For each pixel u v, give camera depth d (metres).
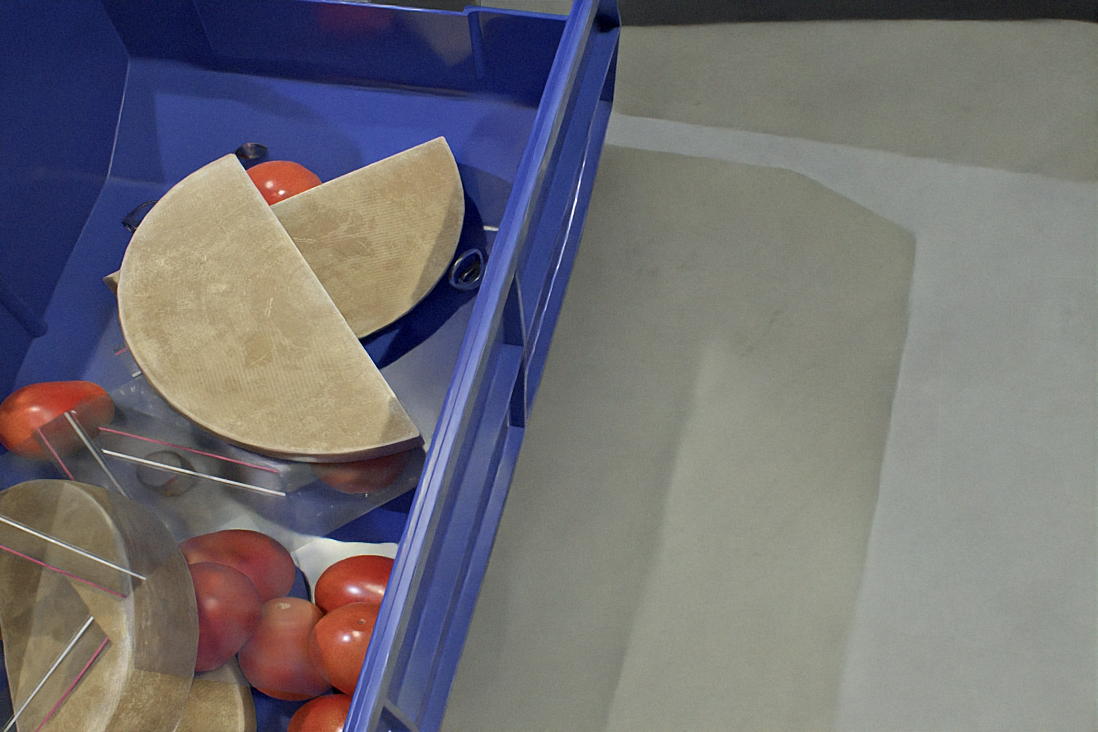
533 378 0.580
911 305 0.604
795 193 0.631
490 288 0.413
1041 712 0.521
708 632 0.541
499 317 0.420
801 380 0.589
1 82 0.531
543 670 0.536
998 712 0.522
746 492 0.567
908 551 0.554
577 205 0.610
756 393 0.587
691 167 0.638
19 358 0.595
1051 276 0.608
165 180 0.638
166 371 0.514
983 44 0.668
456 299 0.607
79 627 0.464
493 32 0.570
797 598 0.546
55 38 0.563
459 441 0.399
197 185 0.531
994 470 0.568
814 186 0.632
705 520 0.562
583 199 0.609
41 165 0.579
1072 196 0.627
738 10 0.680
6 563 0.502
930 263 0.613
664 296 0.609
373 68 0.605
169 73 0.632
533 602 0.549
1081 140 0.641
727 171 0.637
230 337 0.517
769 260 0.615
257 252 0.525
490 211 0.623
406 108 0.622
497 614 0.547
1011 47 0.667
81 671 0.455
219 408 0.511
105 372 0.596
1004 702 0.523
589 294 0.610
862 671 0.532
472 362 0.403
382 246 0.579
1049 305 0.602
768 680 0.531
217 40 0.602
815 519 0.561
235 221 0.528
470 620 0.537
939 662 0.532
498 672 0.536
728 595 0.548
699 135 0.646
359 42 0.587
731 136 0.646
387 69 0.604
